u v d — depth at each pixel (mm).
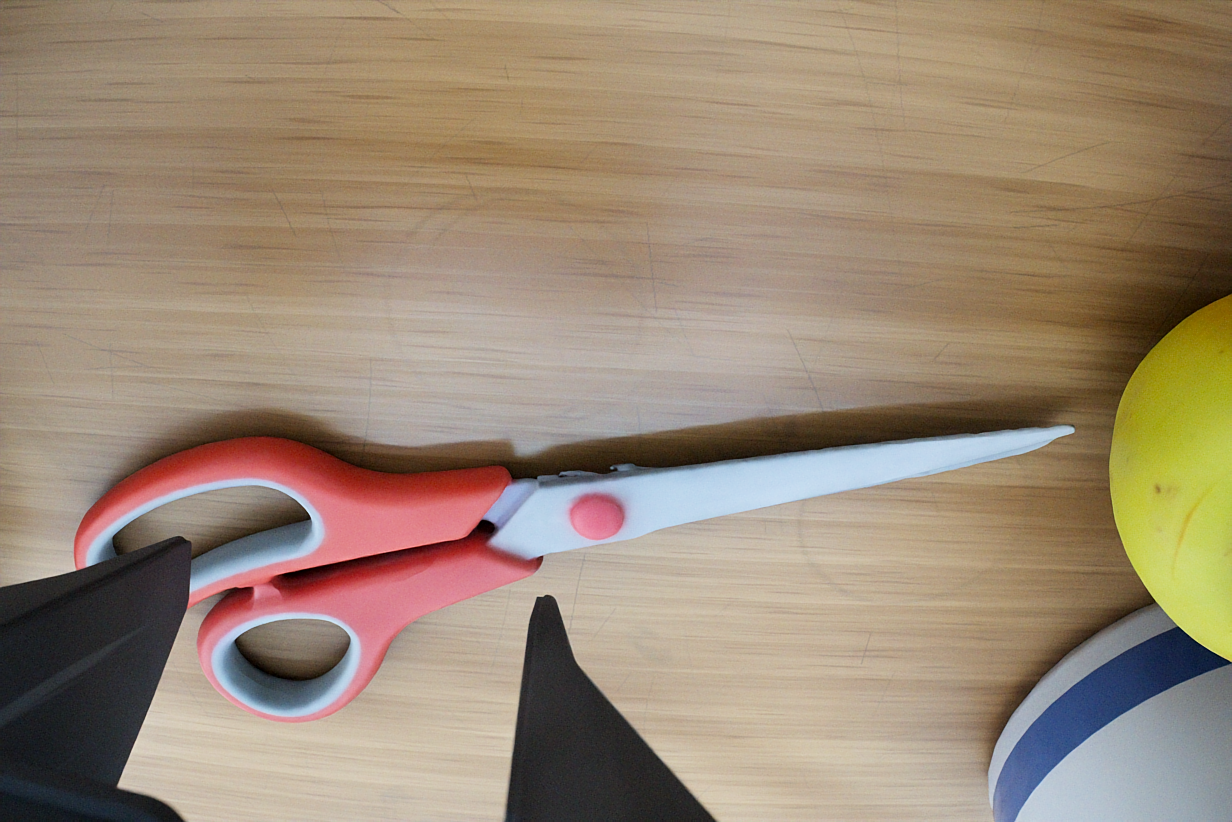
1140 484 154
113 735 139
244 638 235
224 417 201
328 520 200
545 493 198
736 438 200
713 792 260
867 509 208
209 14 158
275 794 268
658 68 162
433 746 253
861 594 221
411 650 234
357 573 211
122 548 221
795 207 174
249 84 164
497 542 205
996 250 177
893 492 206
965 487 205
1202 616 151
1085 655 219
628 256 180
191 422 202
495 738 250
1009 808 225
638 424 199
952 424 196
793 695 239
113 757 139
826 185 172
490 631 230
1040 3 153
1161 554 151
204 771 264
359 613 213
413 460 205
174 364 194
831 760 252
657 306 185
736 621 226
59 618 122
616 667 235
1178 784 180
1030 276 179
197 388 197
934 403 194
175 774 266
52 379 197
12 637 112
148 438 204
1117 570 216
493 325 188
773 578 219
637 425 199
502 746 252
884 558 215
